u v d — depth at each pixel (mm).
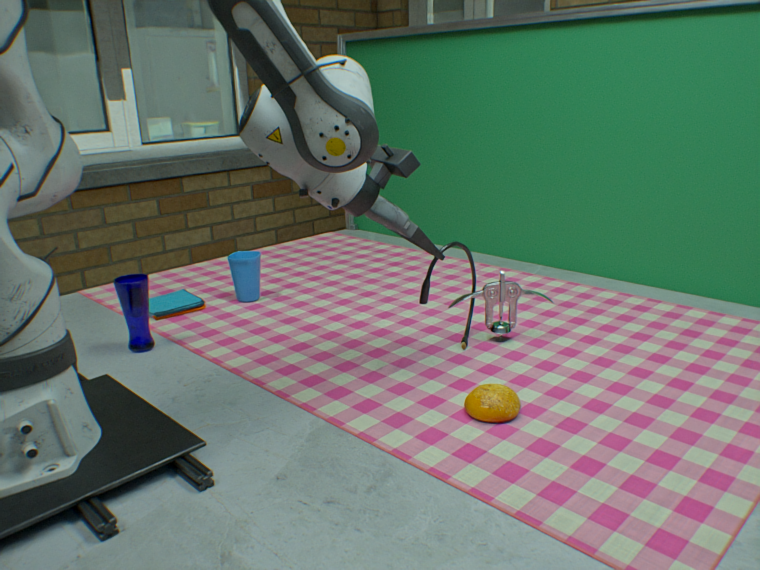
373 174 930
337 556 616
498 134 1563
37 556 625
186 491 723
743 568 584
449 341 1118
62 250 2315
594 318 1206
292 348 1108
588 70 1364
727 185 1226
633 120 1323
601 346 1079
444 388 947
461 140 1646
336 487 723
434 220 1778
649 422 836
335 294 1388
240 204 2821
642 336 1115
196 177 2641
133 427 812
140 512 688
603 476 725
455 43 1586
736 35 1152
